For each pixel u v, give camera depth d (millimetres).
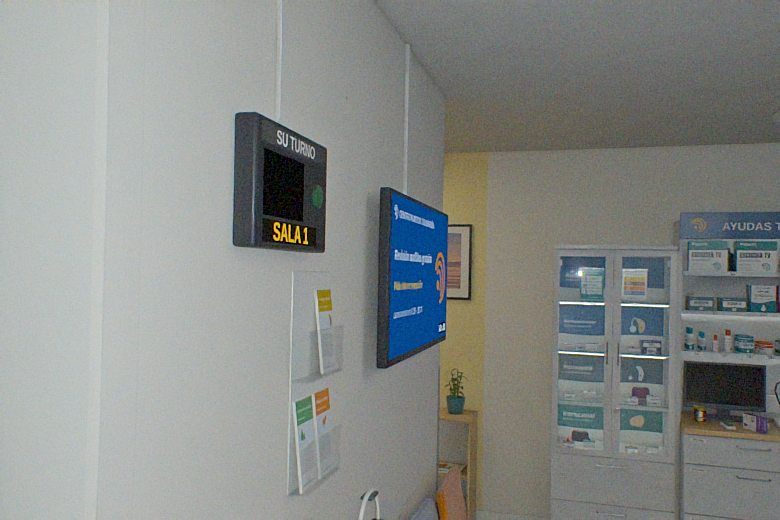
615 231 4531
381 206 2080
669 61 2717
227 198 1284
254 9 1380
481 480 4742
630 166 4513
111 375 975
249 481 1392
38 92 990
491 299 4743
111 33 965
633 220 4502
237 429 1338
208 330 1226
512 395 4694
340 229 1894
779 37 2441
